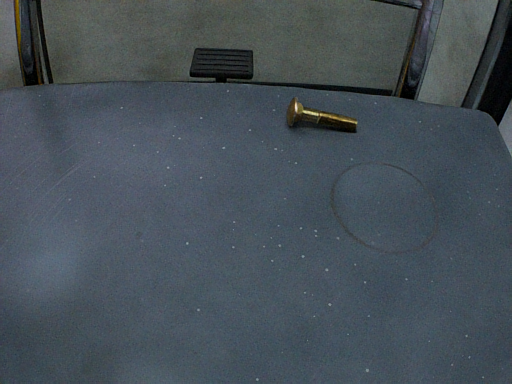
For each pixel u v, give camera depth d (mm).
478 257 290
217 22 938
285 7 917
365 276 275
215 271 269
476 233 303
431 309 263
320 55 1026
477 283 276
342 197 312
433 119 379
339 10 925
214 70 680
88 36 925
